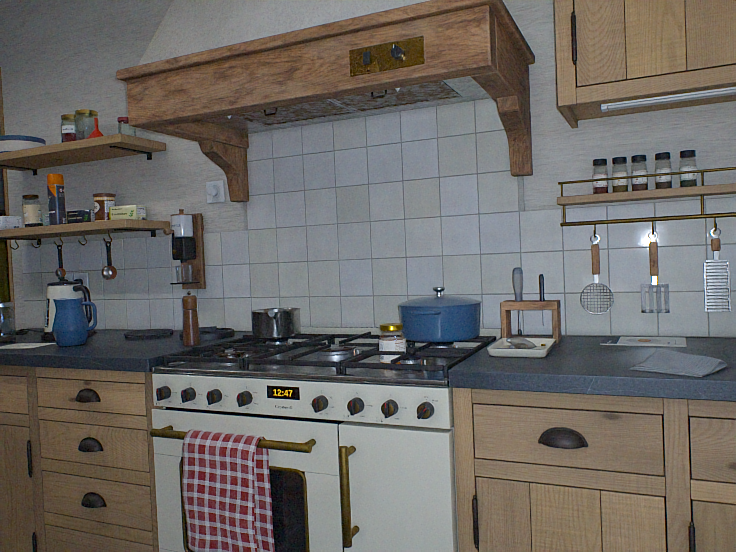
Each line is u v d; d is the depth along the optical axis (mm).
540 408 1358
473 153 1983
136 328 2610
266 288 2332
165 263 2530
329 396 1549
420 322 1777
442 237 2038
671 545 1260
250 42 1664
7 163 2651
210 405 1706
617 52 1501
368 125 2130
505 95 1709
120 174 2625
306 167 2238
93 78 2666
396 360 1535
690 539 1235
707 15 1420
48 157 2552
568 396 1332
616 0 1497
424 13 1464
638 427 1277
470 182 1991
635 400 1277
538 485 1366
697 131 1729
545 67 1890
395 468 1475
